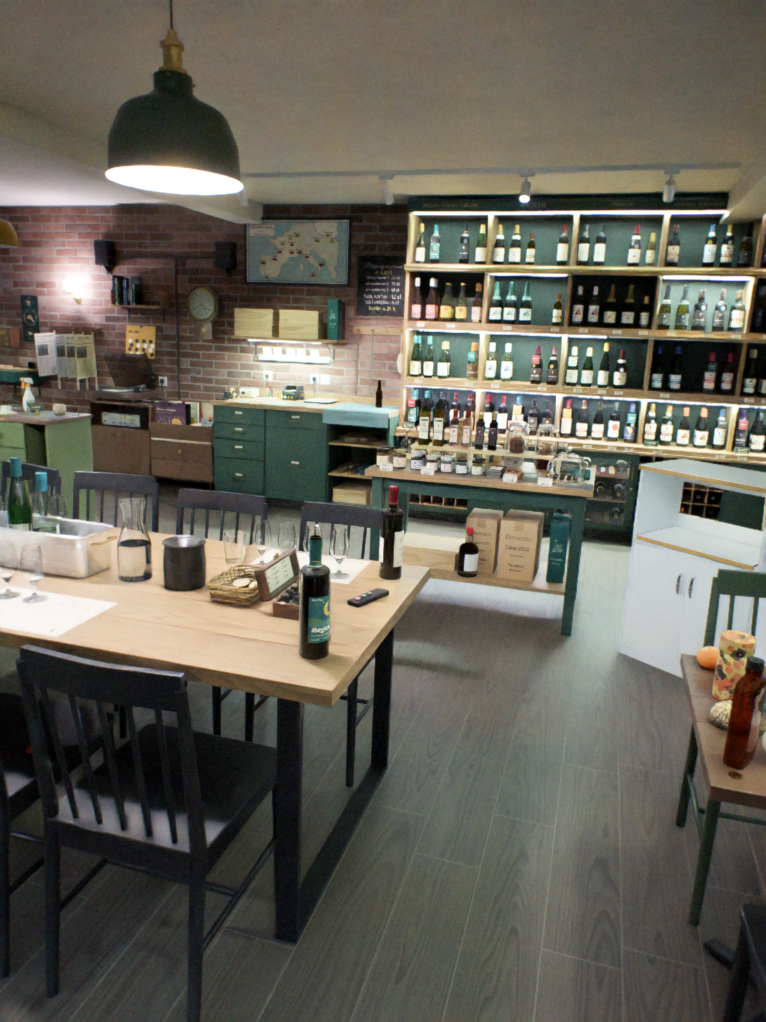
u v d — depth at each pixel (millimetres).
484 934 1964
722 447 5599
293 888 1867
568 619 3924
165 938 1911
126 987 1767
